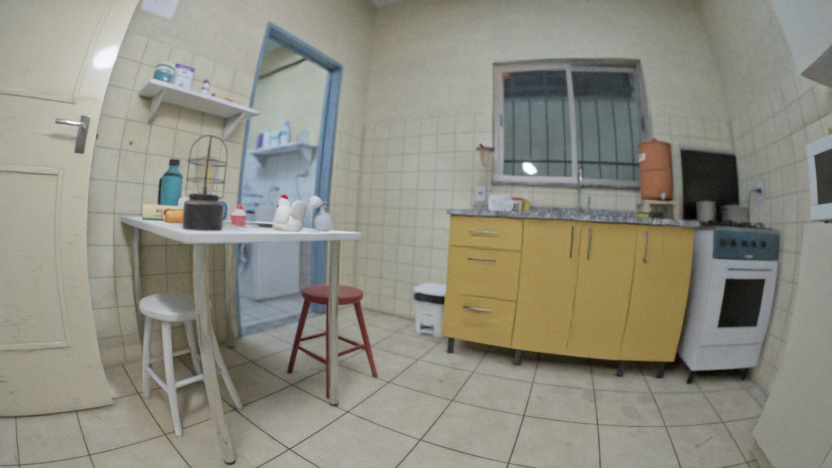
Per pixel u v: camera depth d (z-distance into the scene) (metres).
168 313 0.782
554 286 1.489
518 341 1.561
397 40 2.630
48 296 0.516
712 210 1.226
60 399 0.462
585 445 0.815
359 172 2.732
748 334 0.841
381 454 0.851
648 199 1.464
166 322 0.787
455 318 1.739
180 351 0.996
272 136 3.168
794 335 0.360
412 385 1.372
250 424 0.894
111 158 0.966
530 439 0.913
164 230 0.657
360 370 1.495
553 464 0.748
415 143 2.501
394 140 2.595
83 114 0.614
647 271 1.253
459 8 2.341
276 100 3.416
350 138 2.585
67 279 0.596
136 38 0.941
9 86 0.291
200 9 1.225
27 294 0.433
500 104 2.231
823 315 0.229
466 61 2.312
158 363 1.114
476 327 1.678
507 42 2.148
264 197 3.404
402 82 2.587
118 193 1.018
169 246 1.285
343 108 2.481
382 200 2.631
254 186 3.514
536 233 1.546
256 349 1.565
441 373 1.513
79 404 0.534
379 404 1.182
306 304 1.372
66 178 0.590
